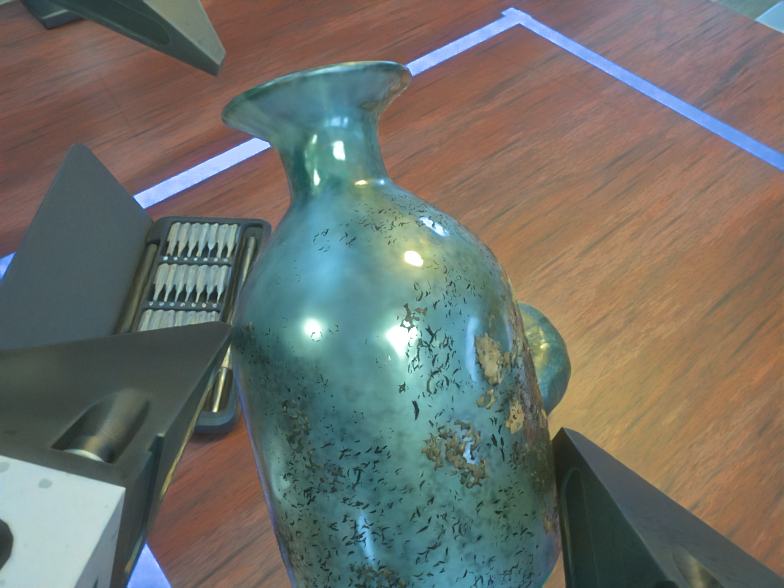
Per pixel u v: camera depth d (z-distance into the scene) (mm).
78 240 354
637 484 126
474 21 593
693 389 359
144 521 97
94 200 372
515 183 460
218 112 505
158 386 98
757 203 451
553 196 453
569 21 596
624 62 556
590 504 122
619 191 457
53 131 488
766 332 384
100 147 477
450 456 118
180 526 309
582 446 136
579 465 131
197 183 455
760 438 342
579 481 130
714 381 362
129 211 402
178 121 498
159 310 371
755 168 473
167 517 311
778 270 413
